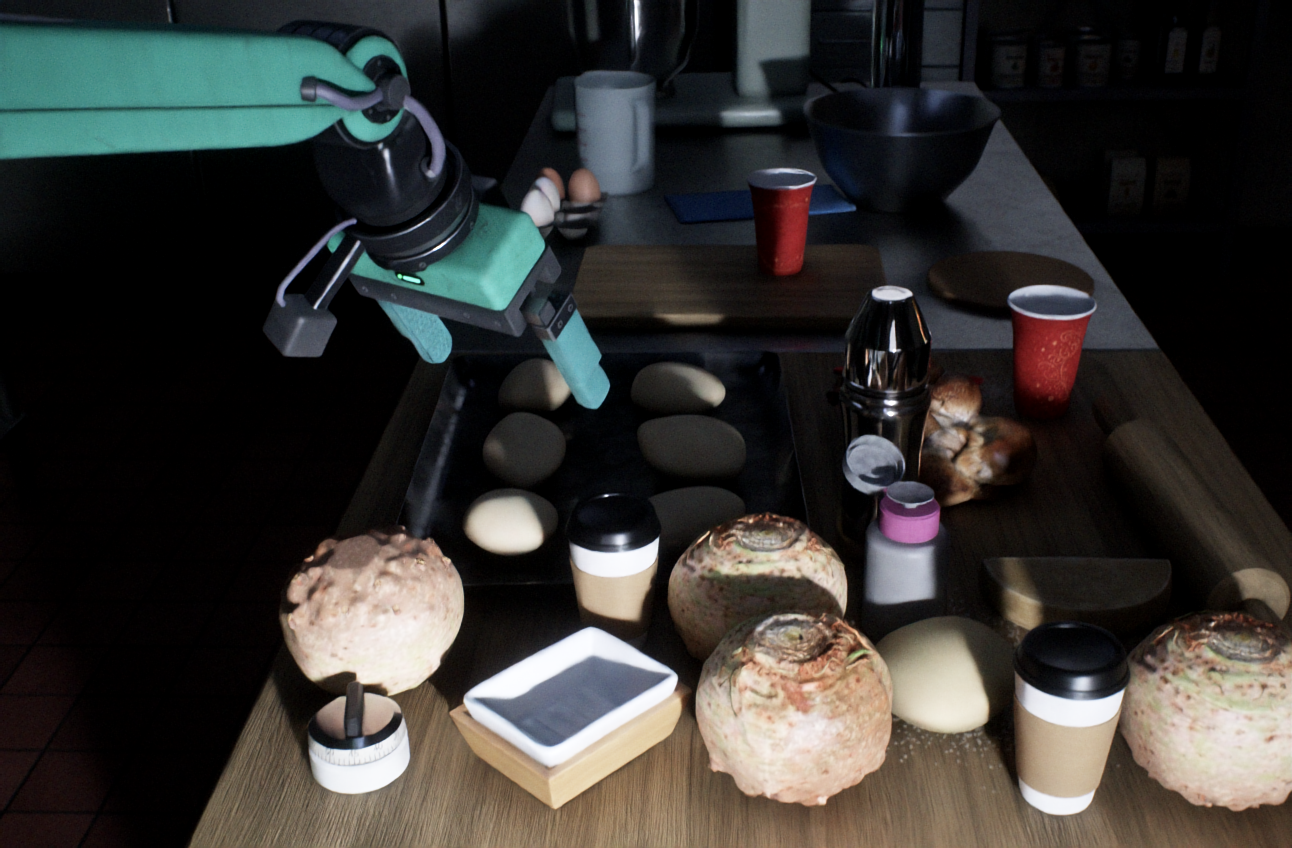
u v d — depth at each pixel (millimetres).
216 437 3467
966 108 2039
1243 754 837
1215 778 847
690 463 1250
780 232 1674
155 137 557
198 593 2838
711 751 892
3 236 4124
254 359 3895
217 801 911
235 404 3635
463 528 1174
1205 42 4096
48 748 2411
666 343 1571
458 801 906
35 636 2713
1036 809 889
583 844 869
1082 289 1665
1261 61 4057
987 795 901
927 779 916
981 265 1745
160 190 4047
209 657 2640
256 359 3894
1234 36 4470
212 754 2388
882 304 1075
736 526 1004
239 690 2547
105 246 4123
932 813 887
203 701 2520
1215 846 857
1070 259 1788
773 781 857
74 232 4109
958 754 937
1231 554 1041
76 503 3182
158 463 3349
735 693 864
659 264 1747
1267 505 1223
